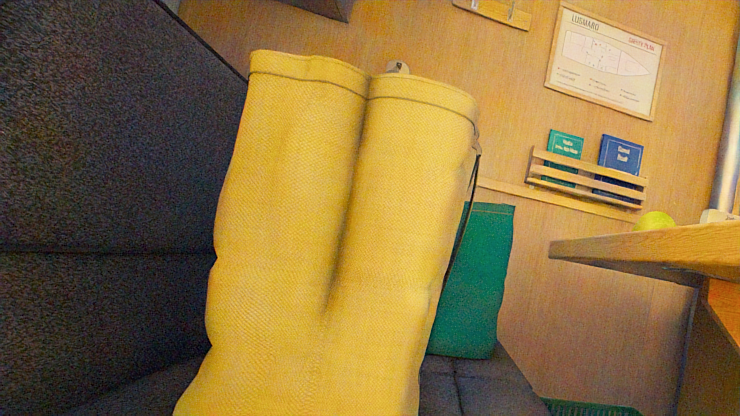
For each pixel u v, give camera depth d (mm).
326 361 357
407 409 398
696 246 467
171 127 547
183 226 604
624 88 1693
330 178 359
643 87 1717
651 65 1726
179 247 609
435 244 388
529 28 1580
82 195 431
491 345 934
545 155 1538
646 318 1745
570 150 1601
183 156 579
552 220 1619
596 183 1598
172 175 562
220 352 332
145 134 502
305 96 349
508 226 937
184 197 594
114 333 496
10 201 365
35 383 406
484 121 1537
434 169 384
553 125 1613
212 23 1291
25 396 398
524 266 1590
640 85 1713
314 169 349
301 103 346
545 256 1613
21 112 363
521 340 1591
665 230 539
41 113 377
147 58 491
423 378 715
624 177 1632
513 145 1570
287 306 343
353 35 1406
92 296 459
